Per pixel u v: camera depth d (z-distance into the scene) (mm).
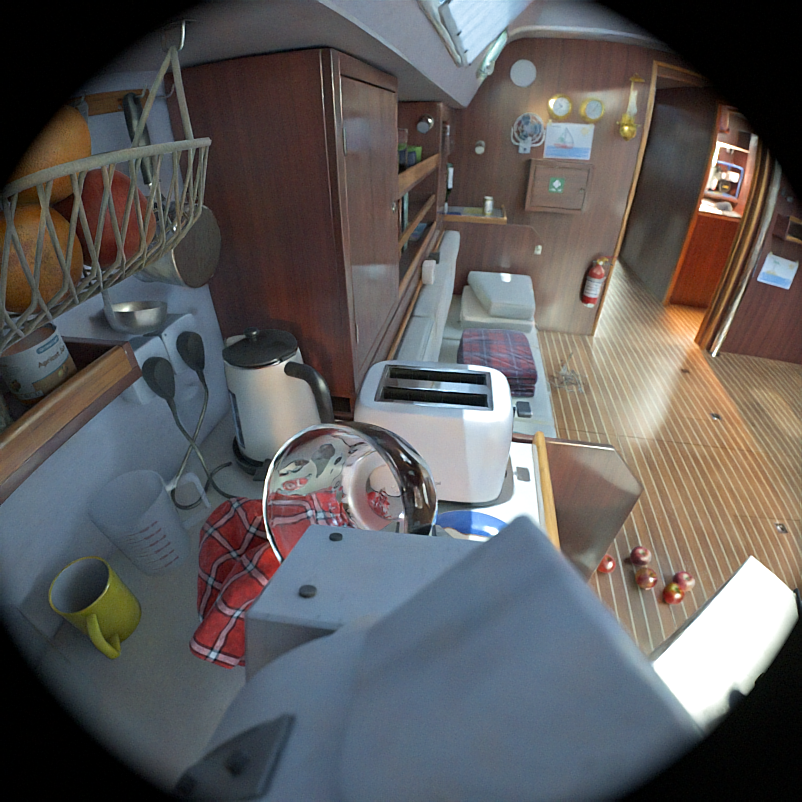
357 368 794
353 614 120
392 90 788
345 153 565
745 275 2469
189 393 710
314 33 396
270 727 58
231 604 417
